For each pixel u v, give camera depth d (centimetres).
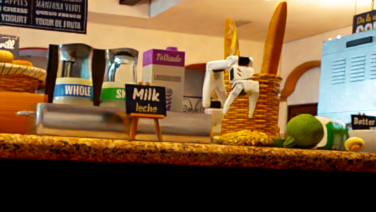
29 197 110.4
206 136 125.7
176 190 117.4
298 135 130.3
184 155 112.5
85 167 111.7
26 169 108.5
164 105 114.0
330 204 129.6
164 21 1083.7
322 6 923.1
